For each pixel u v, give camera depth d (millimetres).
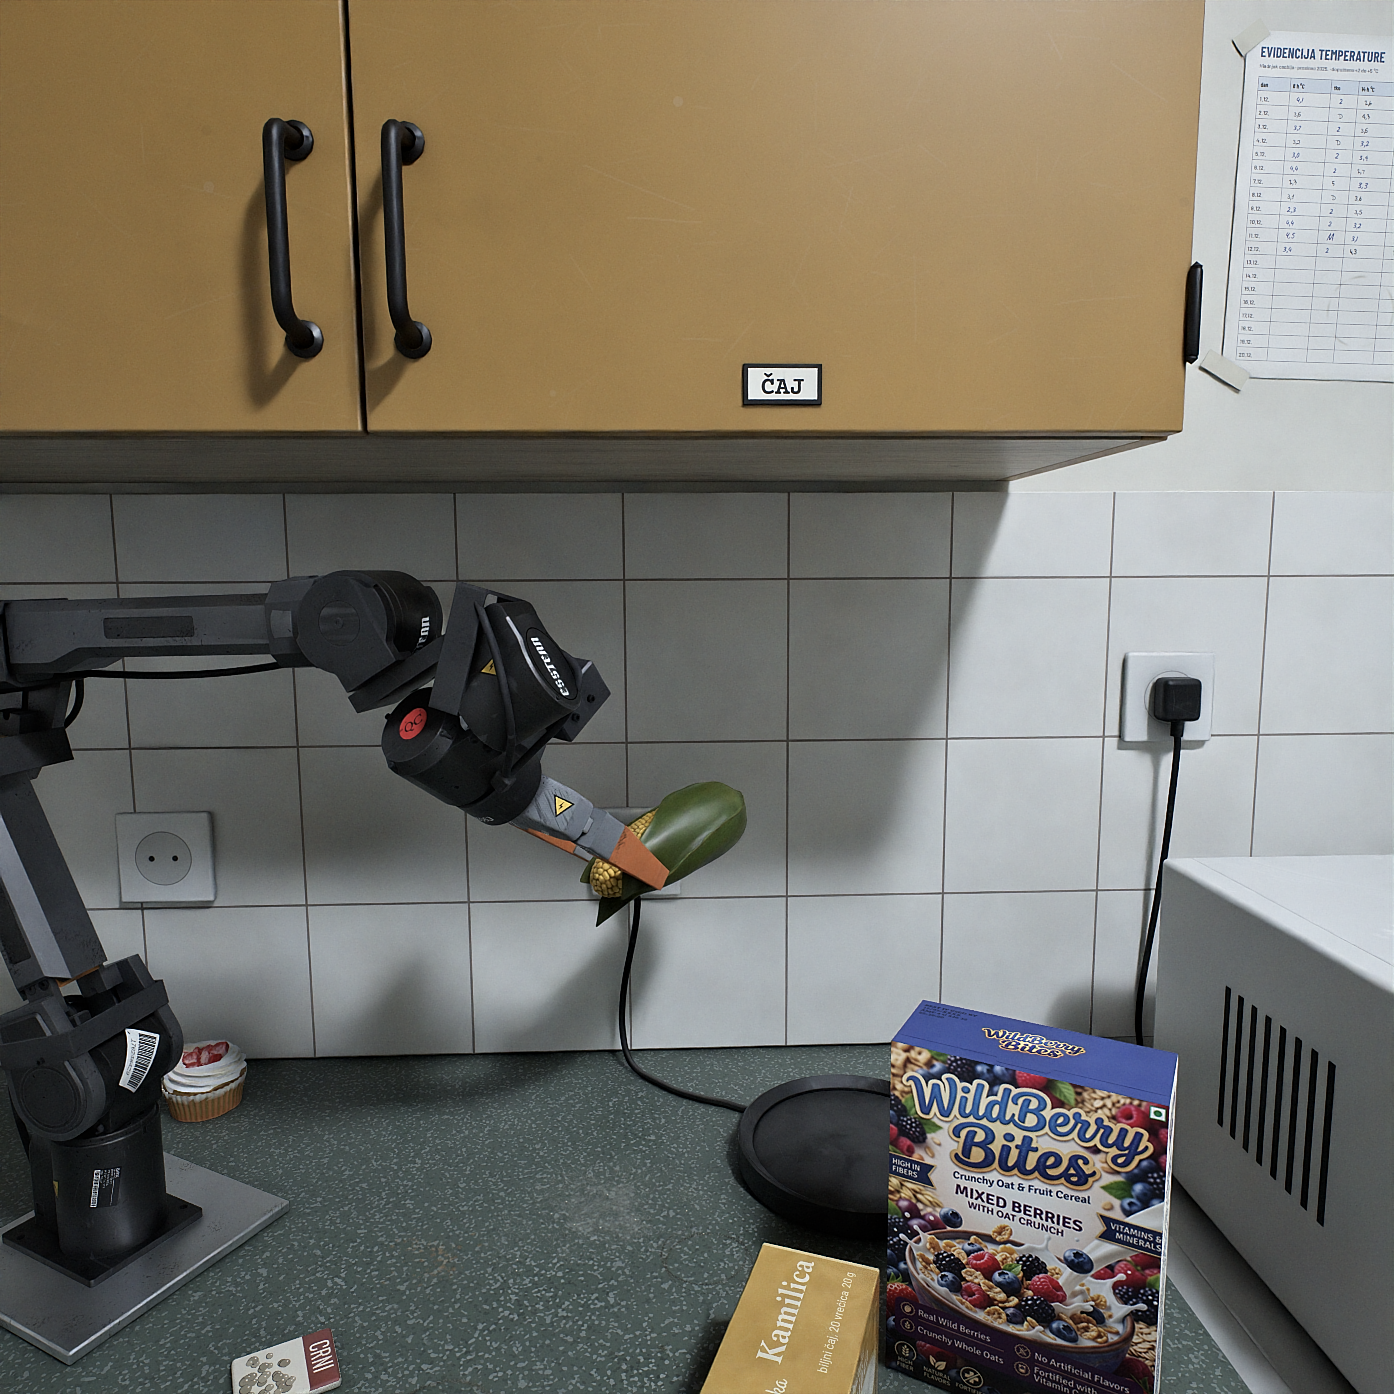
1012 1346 527
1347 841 947
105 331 569
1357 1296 588
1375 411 909
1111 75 575
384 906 915
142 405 575
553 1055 936
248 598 574
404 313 542
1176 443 905
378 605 543
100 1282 626
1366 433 911
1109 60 574
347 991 924
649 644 896
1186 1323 599
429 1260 657
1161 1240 483
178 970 915
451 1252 665
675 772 912
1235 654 920
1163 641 916
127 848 890
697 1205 713
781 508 887
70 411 574
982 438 618
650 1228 688
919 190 578
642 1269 648
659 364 584
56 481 851
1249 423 905
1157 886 926
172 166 560
